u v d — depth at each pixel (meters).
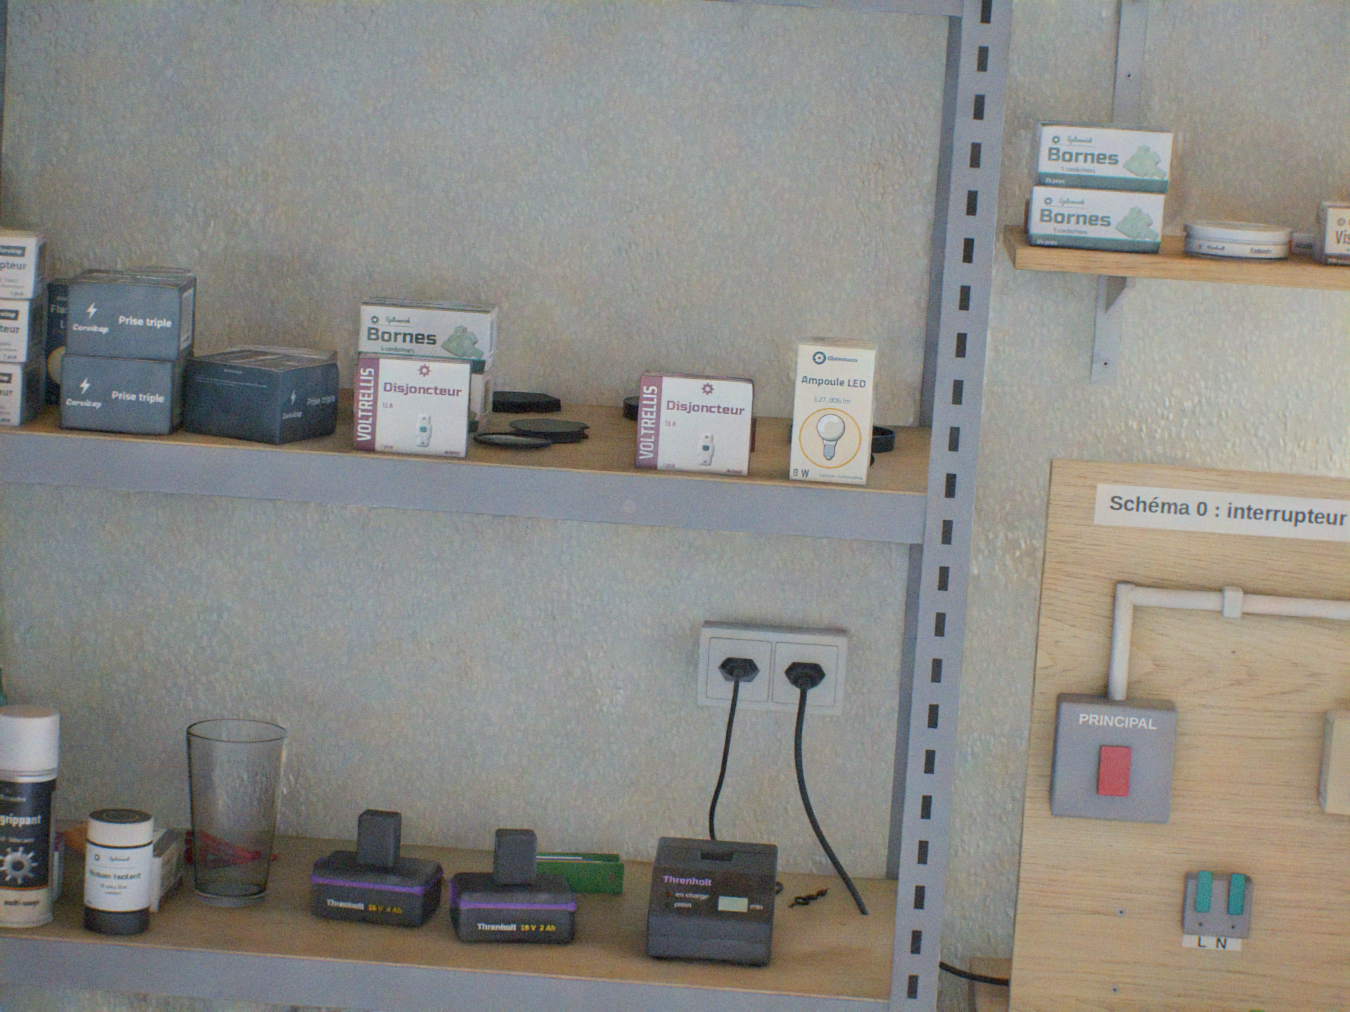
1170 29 3.375
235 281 3.458
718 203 3.422
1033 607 3.464
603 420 3.340
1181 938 3.266
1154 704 3.208
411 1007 3.128
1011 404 3.436
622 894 3.382
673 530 3.472
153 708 3.526
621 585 3.482
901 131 3.403
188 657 3.516
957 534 3.038
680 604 3.482
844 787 3.500
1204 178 3.394
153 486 3.071
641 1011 3.118
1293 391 3.420
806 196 3.417
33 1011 3.579
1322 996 3.267
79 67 3.435
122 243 3.459
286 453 3.061
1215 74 3.379
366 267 3.449
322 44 3.420
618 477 3.049
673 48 3.403
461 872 3.248
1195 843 3.252
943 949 3.519
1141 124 3.390
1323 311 3.407
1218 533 3.209
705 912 3.172
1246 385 3.421
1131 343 3.421
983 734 3.485
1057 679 3.237
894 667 3.480
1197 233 3.185
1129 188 3.176
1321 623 3.216
